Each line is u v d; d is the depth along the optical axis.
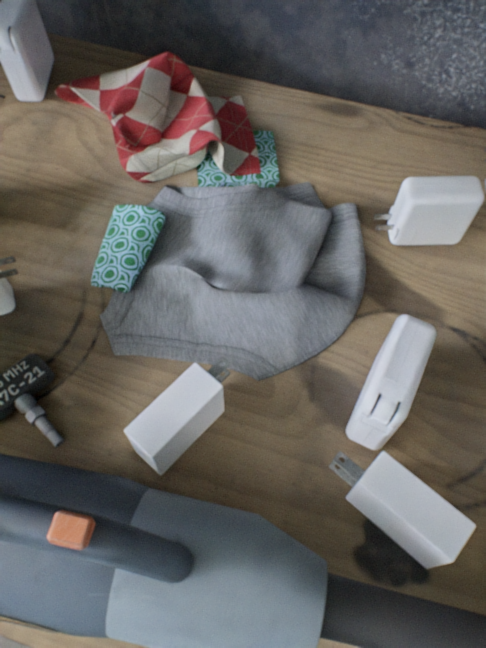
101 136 0.569
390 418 0.349
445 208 0.454
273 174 0.540
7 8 0.539
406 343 0.362
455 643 0.305
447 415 0.422
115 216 0.493
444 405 0.426
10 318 0.461
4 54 0.538
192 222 0.502
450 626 0.309
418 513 0.337
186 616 0.285
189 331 0.453
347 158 0.556
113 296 0.469
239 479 0.396
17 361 0.442
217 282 0.452
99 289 0.476
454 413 0.423
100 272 0.466
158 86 0.560
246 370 0.436
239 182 0.526
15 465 0.327
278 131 0.575
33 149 0.559
